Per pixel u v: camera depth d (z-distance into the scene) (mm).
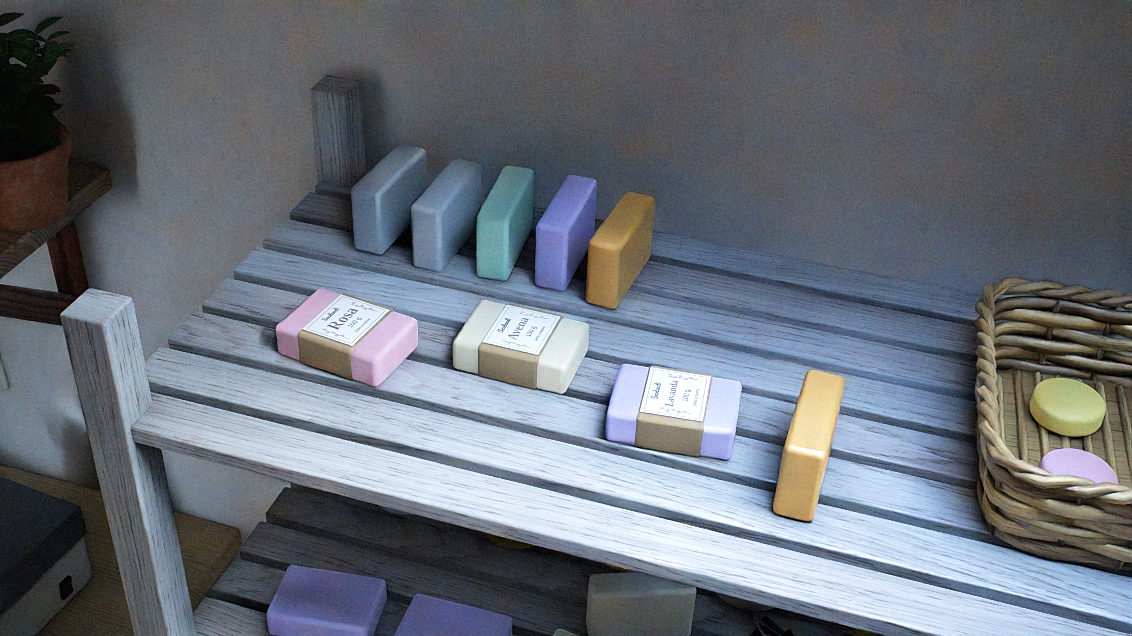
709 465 775
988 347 770
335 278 920
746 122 941
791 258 966
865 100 904
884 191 938
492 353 819
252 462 765
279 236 961
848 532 734
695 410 776
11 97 1010
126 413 774
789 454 713
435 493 746
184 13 1037
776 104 926
